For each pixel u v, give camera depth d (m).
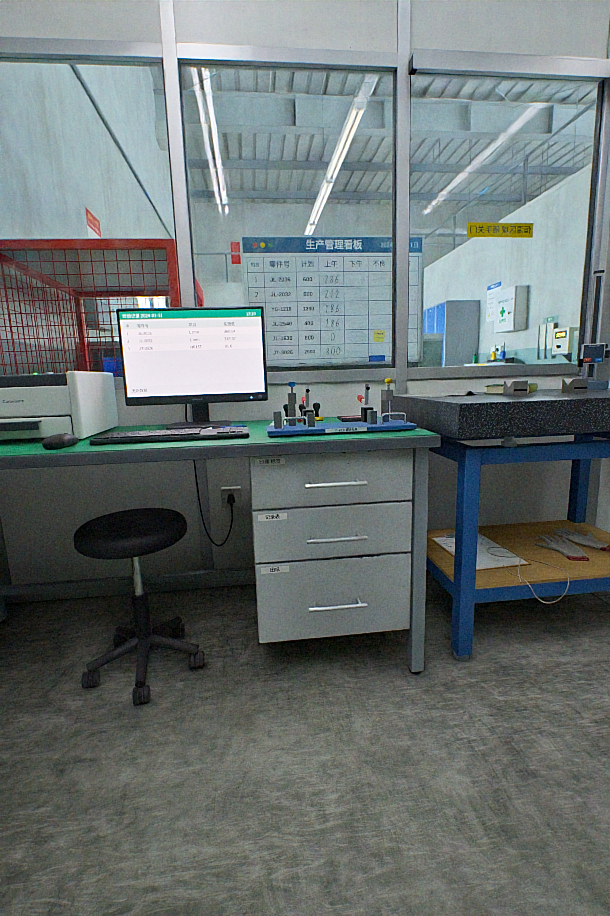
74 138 2.923
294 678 1.327
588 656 1.379
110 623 1.664
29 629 1.640
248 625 1.622
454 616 1.382
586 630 1.516
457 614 1.360
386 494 1.206
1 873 0.814
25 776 1.019
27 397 1.221
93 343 2.770
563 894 0.752
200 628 1.612
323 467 1.172
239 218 10.066
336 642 1.500
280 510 1.181
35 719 1.194
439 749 1.058
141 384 1.477
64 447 1.148
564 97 6.476
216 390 1.508
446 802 0.925
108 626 1.644
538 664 1.351
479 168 8.498
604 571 1.399
